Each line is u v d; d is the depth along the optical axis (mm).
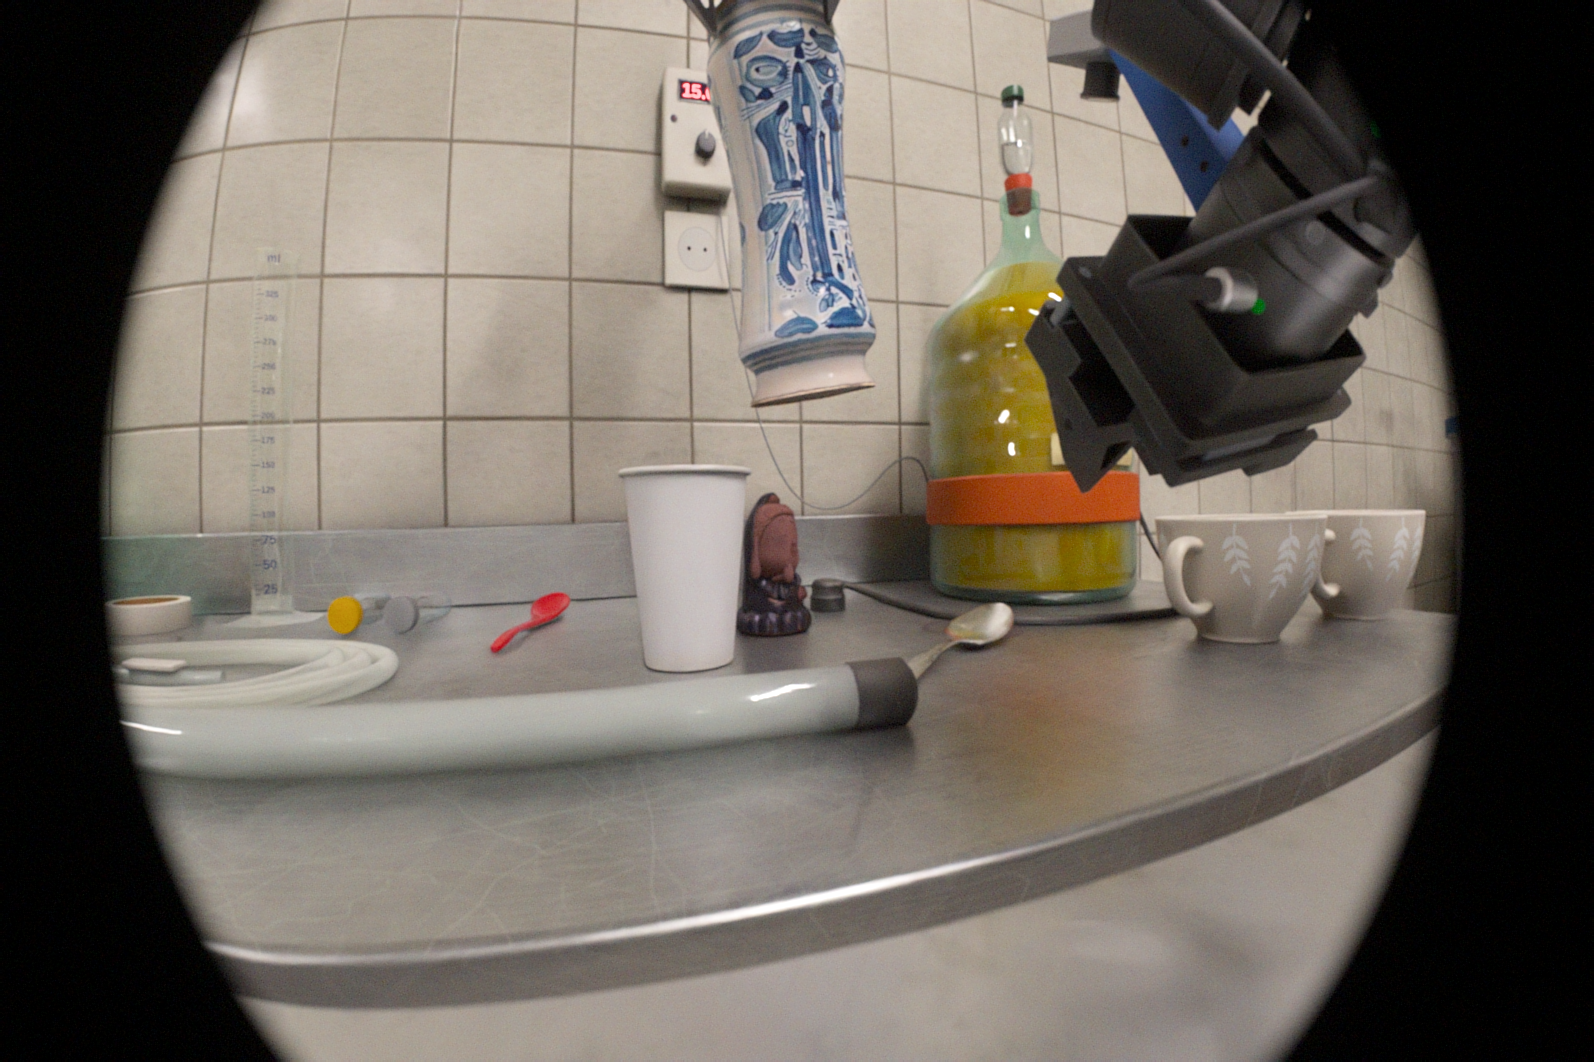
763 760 239
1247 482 1044
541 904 148
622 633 504
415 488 682
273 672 367
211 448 616
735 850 175
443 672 380
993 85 892
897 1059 80
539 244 718
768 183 457
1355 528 408
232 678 347
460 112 690
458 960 130
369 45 656
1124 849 180
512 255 710
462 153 691
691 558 368
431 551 663
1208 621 400
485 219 700
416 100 675
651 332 755
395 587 652
